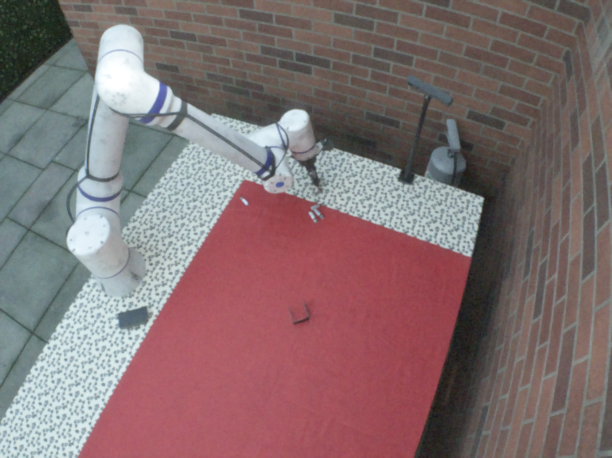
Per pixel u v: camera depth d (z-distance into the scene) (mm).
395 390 1221
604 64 1085
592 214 969
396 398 1207
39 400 1190
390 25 1825
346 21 1902
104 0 2330
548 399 868
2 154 3102
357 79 2181
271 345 1307
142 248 1508
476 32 1664
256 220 1565
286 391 1227
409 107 2194
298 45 2141
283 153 1323
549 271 1172
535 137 1821
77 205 1305
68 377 1239
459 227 1535
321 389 1229
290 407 1201
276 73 2375
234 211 1590
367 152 2631
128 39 921
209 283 1427
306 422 1176
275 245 1506
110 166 1195
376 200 1608
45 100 3468
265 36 2171
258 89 2546
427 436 1919
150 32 2453
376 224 1547
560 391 824
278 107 2614
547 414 840
